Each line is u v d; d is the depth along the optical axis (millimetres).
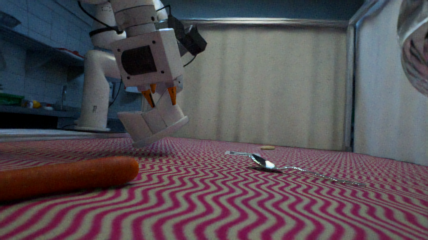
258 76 1352
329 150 1186
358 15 1126
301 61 1310
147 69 392
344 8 2570
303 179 318
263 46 1351
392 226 162
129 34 393
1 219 134
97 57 821
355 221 164
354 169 467
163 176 268
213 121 1375
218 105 1371
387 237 143
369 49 1093
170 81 432
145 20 379
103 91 840
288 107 1322
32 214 137
